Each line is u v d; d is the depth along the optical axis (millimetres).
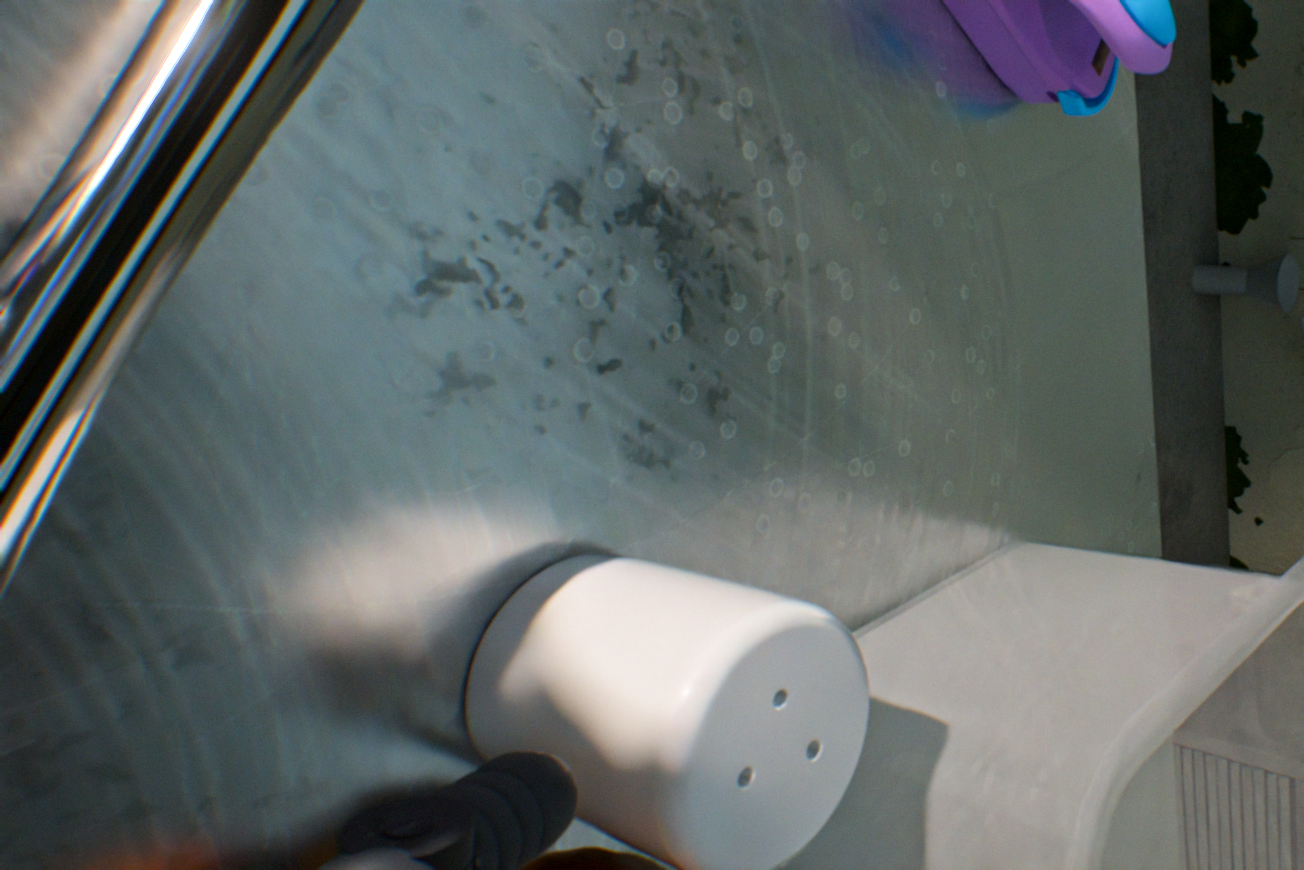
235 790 211
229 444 205
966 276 385
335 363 219
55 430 165
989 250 395
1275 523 2507
